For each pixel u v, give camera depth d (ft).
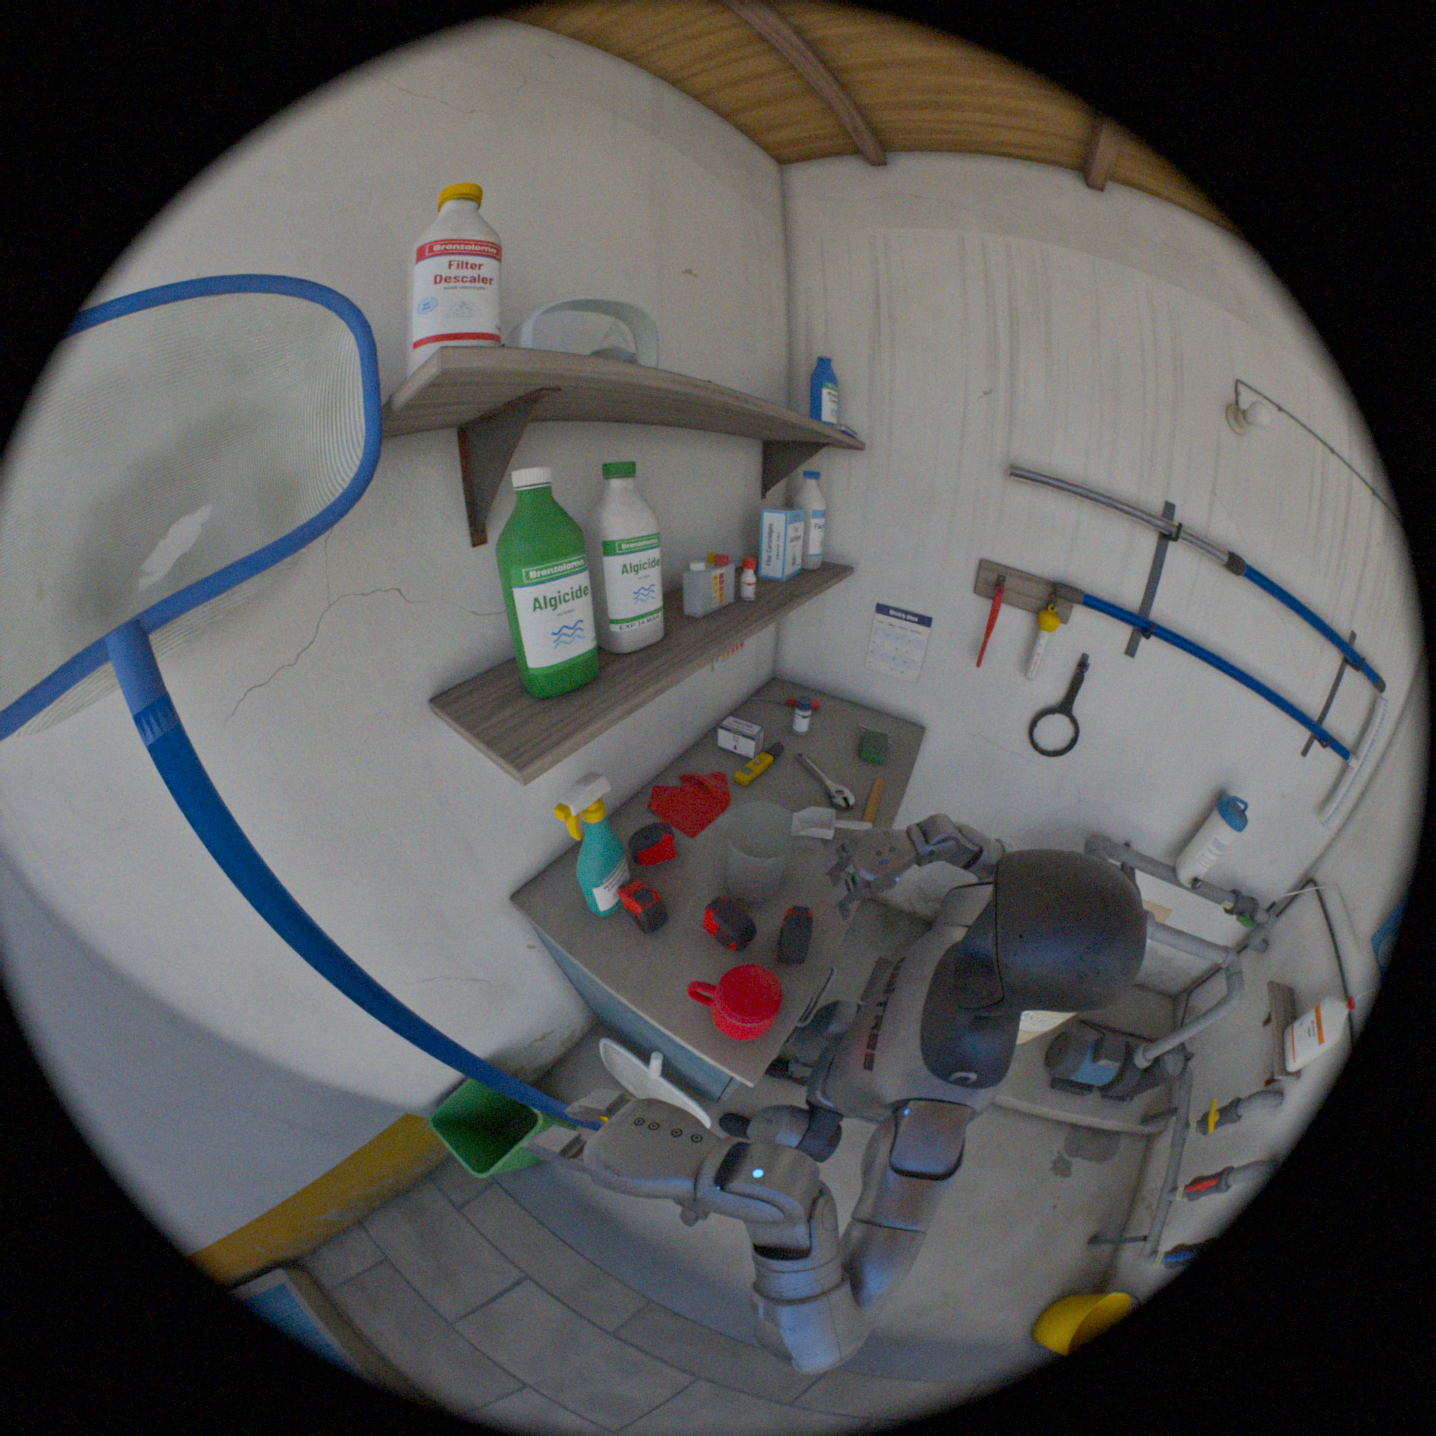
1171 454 1.119
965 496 2.436
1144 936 0.407
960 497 2.465
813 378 2.355
